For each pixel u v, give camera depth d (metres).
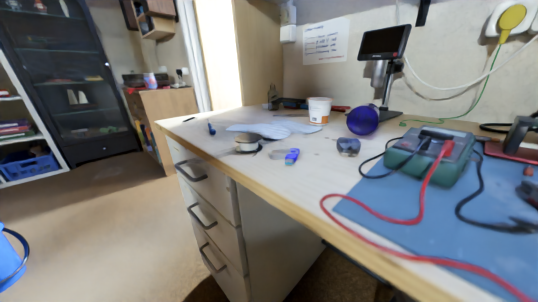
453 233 0.158
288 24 0.782
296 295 0.783
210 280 0.847
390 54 0.457
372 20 0.599
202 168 0.438
